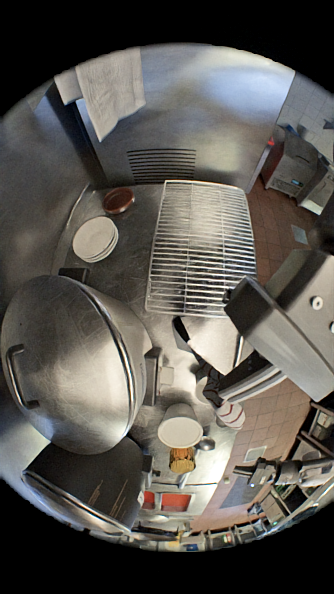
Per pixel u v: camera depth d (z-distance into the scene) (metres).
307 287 0.056
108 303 0.258
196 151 0.440
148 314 0.452
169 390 0.411
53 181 0.312
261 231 1.491
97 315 0.199
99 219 0.417
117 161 0.482
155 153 0.457
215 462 0.348
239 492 0.829
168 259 0.447
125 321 0.276
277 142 0.959
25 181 0.199
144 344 0.323
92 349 0.182
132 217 0.514
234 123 0.278
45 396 0.144
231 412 0.106
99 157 0.439
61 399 0.147
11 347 0.130
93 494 0.086
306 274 0.057
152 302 0.458
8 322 0.177
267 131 0.268
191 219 0.513
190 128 0.331
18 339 0.159
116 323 0.226
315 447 0.649
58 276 0.210
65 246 0.468
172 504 0.296
